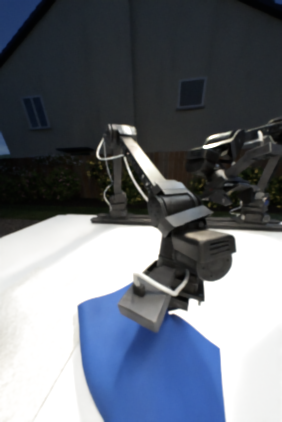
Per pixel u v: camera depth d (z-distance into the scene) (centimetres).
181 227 18.7
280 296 31.8
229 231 66.6
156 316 11.5
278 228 64.2
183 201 20.4
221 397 17.4
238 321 26.6
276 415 16.3
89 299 29.5
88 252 50.6
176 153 357.7
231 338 23.9
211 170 33.1
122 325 24.4
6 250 52.7
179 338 20.4
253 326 25.7
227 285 35.0
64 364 20.7
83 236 63.5
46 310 29.0
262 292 32.9
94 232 67.7
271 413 16.4
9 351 22.3
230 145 30.4
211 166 32.2
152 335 20.1
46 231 69.7
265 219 63.5
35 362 21.0
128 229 70.7
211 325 26.0
